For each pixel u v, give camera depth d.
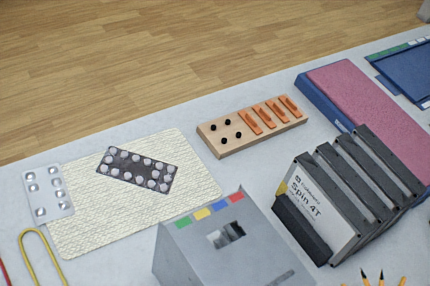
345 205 0.574
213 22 2.458
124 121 1.867
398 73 0.979
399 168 0.636
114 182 0.657
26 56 2.025
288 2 2.762
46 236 0.583
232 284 0.433
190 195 0.667
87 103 1.897
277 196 0.655
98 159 0.679
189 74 2.133
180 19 2.423
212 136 0.734
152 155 0.703
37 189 0.622
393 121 0.808
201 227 0.470
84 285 0.550
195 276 0.439
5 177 0.630
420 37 1.122
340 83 0.852
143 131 0.736
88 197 0.632
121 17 2.346
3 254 0.554
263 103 0.808
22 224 0.587
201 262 0.443
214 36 2.371
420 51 1.066
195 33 2.359
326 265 0.631
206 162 0.717
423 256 0.668
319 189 0.591
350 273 0.628
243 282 0.436
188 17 2.449
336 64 0.892
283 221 0.663
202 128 0.742
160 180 0.674
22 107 1.818
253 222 0.485
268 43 2.418
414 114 0.898
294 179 0.631
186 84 2.083
